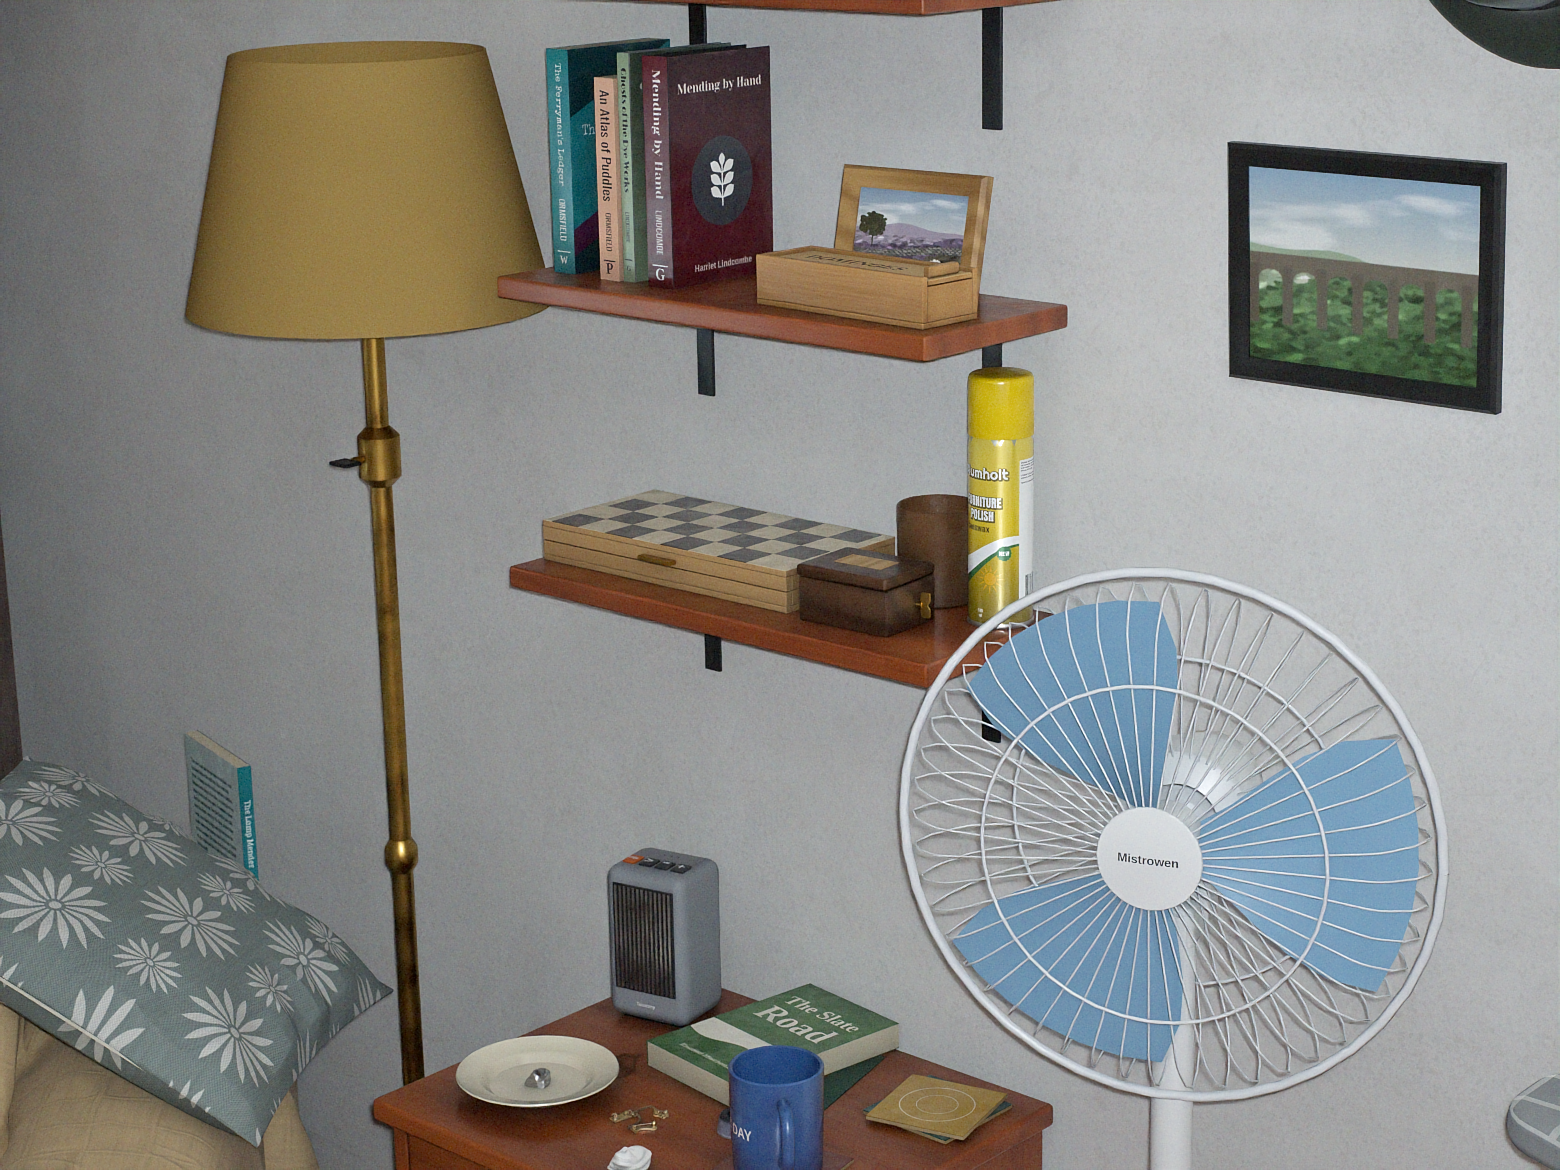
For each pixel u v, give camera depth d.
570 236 2.597
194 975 2.617
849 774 2.730
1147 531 2.434
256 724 3.361
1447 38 2.152
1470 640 2.246
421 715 3.150
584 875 3.021
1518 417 2.178
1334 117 2.231
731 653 2.803
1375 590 2.295
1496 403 2.178
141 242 3.318
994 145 2.459
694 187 2.514
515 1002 3.143
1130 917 2.132
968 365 2.528
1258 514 2.355
